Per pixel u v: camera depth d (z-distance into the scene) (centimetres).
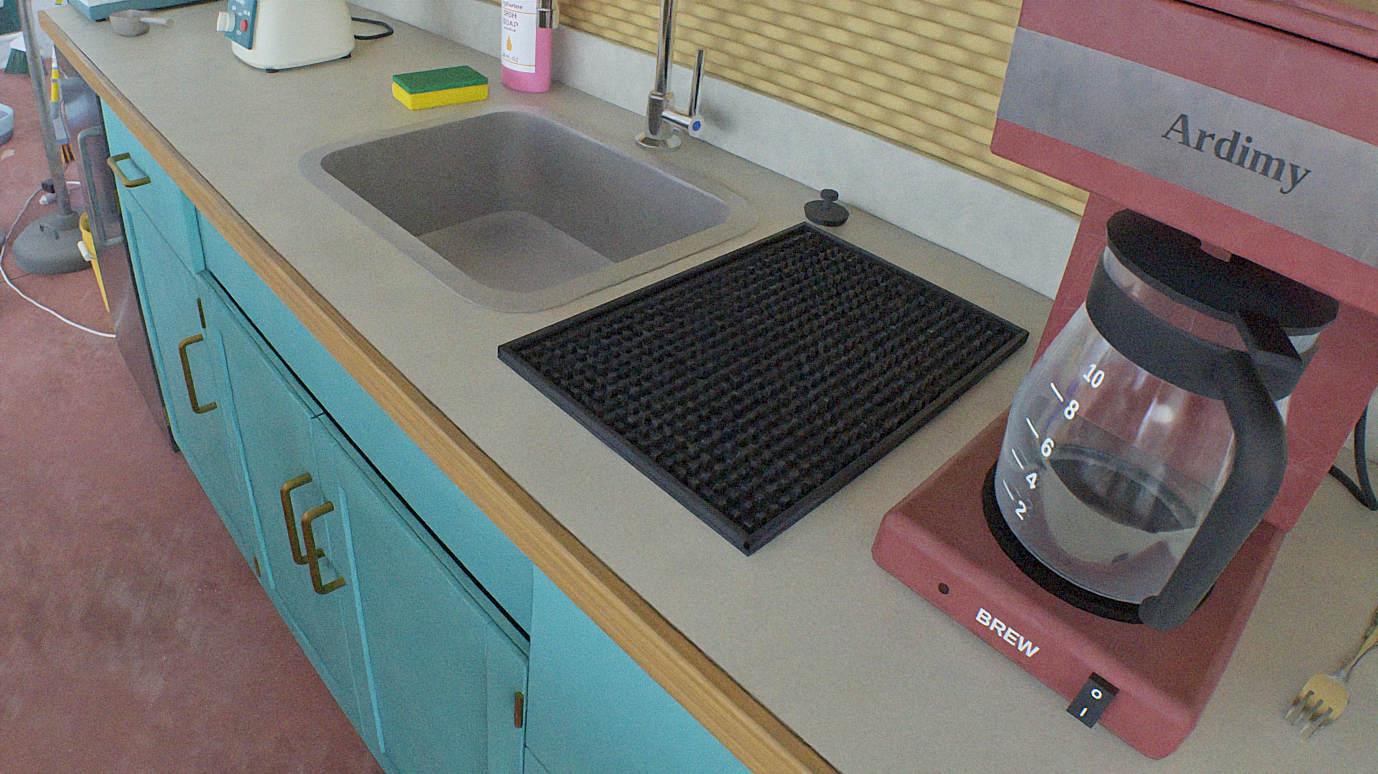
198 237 110.2
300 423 90.0
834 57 85.0
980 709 37.3
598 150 100.6
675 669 41.4
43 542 159.9
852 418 55.8
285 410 93.4
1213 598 36.6
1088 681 34.4
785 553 46.9
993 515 42.5
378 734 108.9
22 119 379.1
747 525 47.5
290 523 93.8
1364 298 22.6
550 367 61.7
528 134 110.0
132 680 134.2
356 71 124.8
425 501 72.3
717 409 57.1
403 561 76.3
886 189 82.9
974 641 40.8
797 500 49.9
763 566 46.2
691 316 66.5
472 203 112.0
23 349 217.9
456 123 105.8
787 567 46.0
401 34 143.5
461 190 110.1
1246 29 23.8
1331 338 36.1
